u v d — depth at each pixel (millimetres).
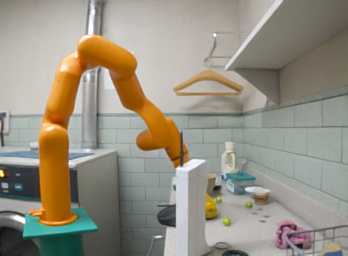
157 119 763
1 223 914
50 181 678
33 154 1197
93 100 1612
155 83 1712
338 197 596
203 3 1719
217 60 1707
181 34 1716
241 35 1663
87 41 678
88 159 1107
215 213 841
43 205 682
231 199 1095
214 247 628
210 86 1704
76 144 1708
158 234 1683
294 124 903
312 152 759
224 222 781
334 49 619
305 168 804
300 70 843
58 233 622
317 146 727
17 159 1000
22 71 1734
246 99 1602
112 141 1704
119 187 1695
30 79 1731
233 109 1698
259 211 907
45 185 677
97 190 1214
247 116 1569
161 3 1725
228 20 1713
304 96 813
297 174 864
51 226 659
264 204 984
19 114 1721
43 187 680
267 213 877
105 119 1708
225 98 1700
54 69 1729
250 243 637
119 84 780
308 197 755
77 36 1731
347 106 570
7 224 915
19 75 1734
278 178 1047
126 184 1695
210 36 1712
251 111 1469
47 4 1744
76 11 1736
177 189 583
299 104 857
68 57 760
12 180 956
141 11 1726
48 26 1738
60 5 1741
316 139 735
